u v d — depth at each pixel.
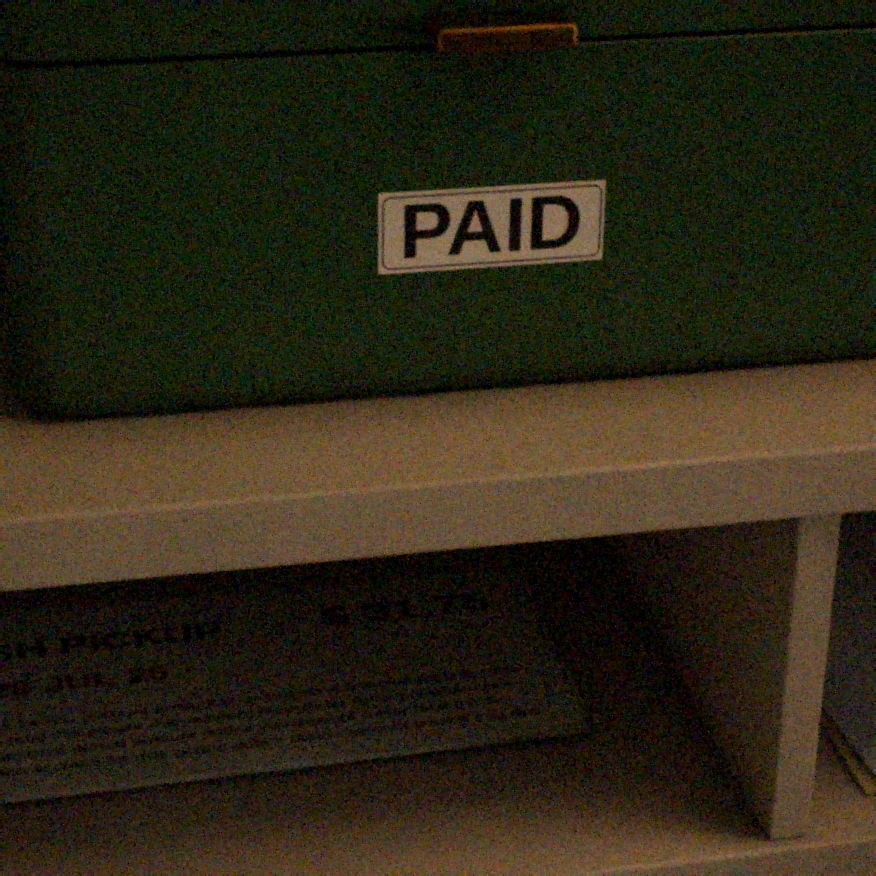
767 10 0.564
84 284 0.558
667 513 0.567
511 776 0.653
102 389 0.571
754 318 0.602
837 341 0.611
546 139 0.567
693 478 0.564
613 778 0.653
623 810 0.638
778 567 0.600
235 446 0.565
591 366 0.598
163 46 0.535
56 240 0.551
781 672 0.604
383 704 0.679
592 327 0.593
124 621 0.720
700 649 0.675
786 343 0.608
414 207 0.567
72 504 0.536
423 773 0.653
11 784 0.639
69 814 0.633
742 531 0.627
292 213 0.561
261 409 0.584
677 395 0.596
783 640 0.600
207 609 0.728
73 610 0.730
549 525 0.561
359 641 0.711
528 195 0.572
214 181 0.553
